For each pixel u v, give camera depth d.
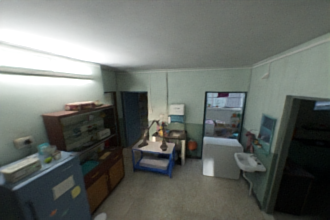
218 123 5.065
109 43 1.322
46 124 1.556
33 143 1.460
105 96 6.457
